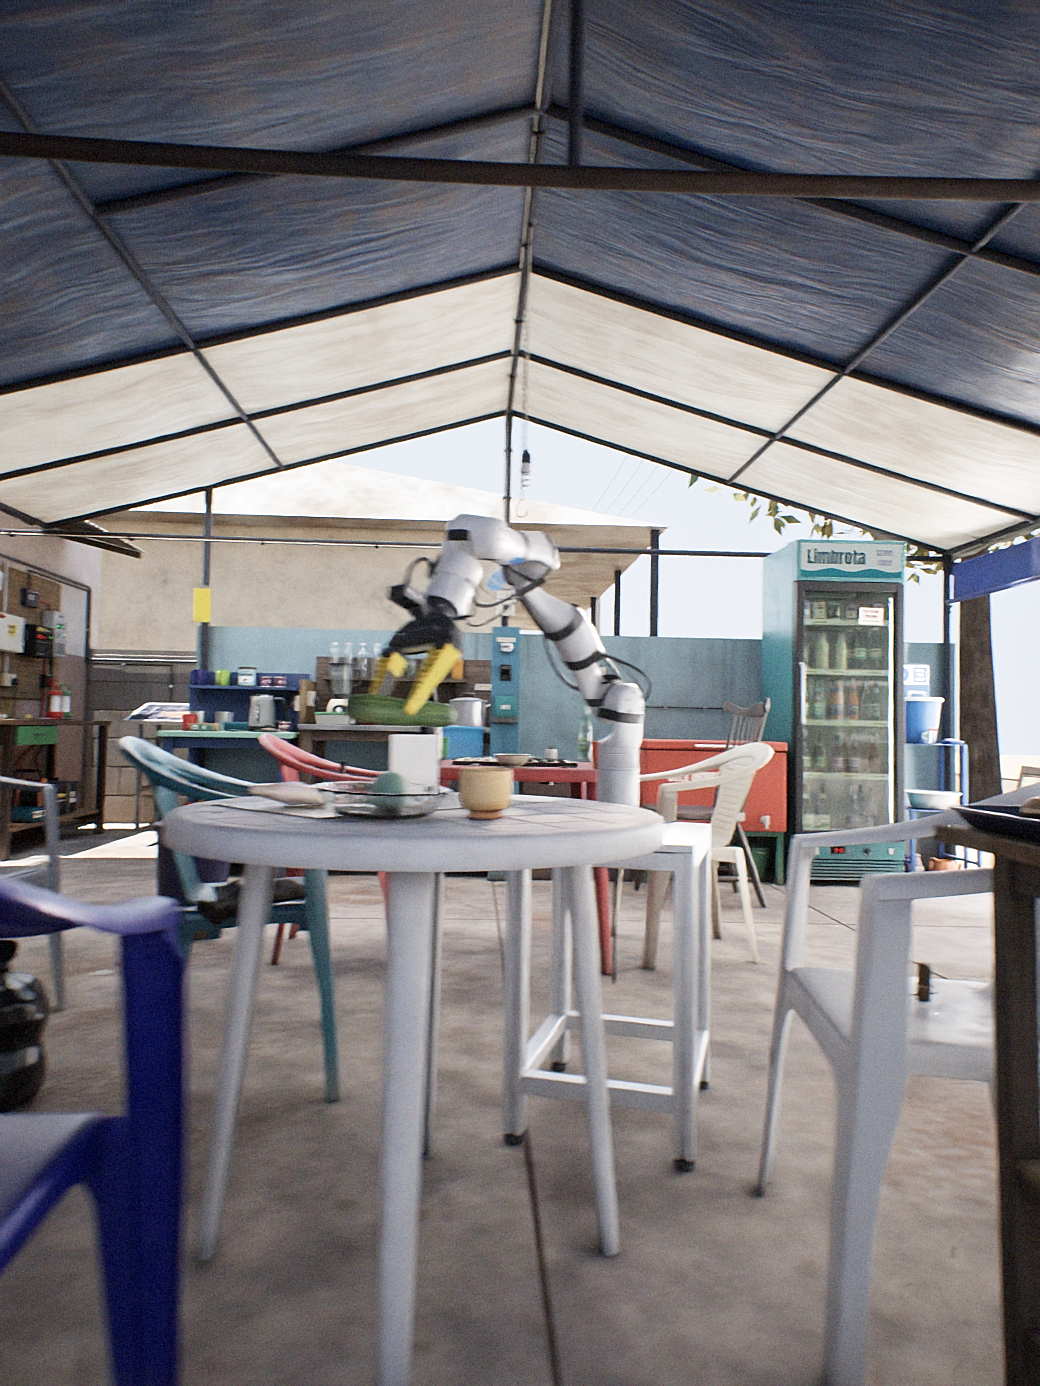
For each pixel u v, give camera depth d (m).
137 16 2.266
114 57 2.369
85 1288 1.407
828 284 3.439
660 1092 1.812
